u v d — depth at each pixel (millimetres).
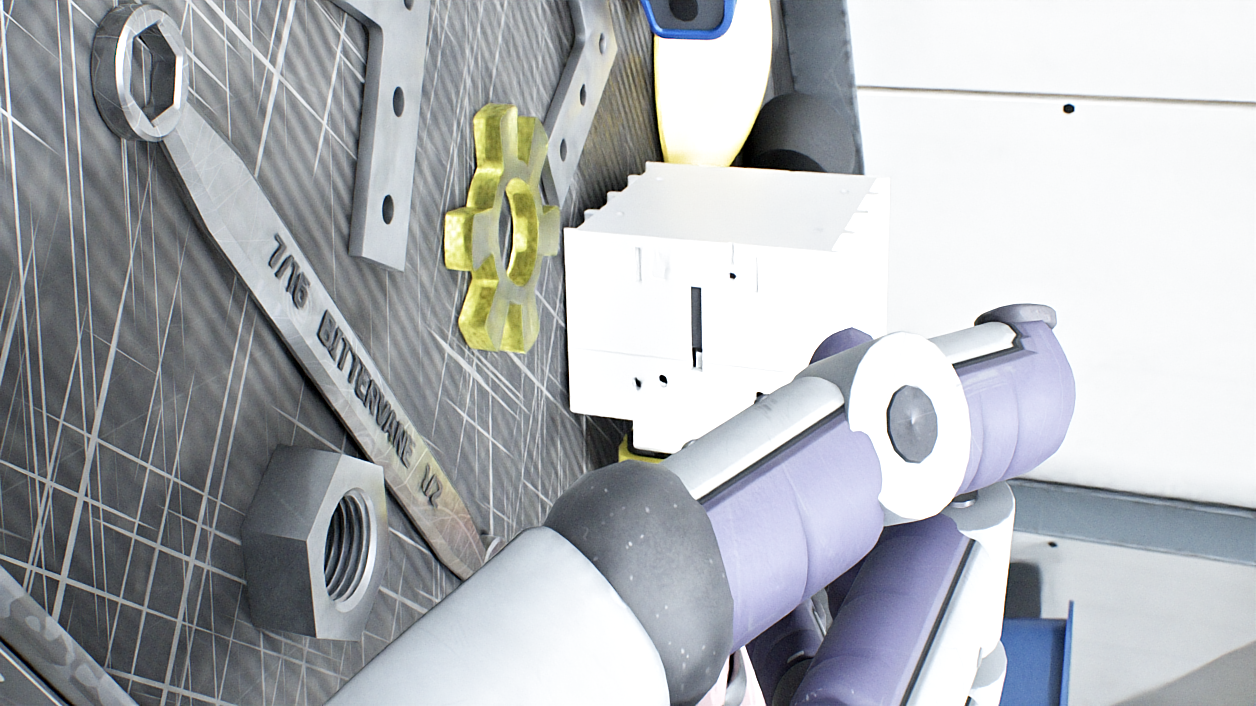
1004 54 756
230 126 259
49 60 214
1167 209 801
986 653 190
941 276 899
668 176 469
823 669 159
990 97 780
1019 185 821
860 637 162
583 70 414
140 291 238
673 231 412
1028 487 1025
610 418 473
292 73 278
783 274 396
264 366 275
